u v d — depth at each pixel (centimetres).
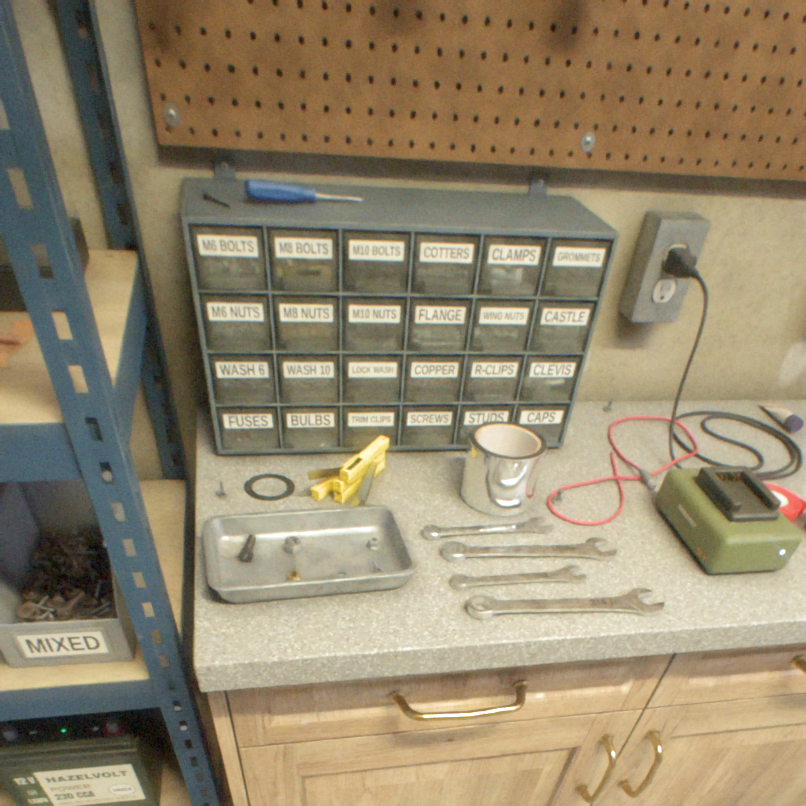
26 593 78.9
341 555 75.0
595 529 82.9
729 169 83.6
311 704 76.6
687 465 95.3
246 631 66.5
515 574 74.9
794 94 78.8
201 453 87.7
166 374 88.7
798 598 76.8
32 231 42.8
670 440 93.1
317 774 88.0
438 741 86.8
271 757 82.9
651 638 72.1
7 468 54.7
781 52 75.6
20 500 82.3
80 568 80.1
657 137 79.8
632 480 91.4
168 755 109.1
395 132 75.1
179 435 96.2
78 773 92.6
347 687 76.1
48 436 53.3
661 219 84.8
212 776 93.6
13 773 90.3
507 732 88.0
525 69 72.9
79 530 87.2
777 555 76.8
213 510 79.6
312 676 67.2
